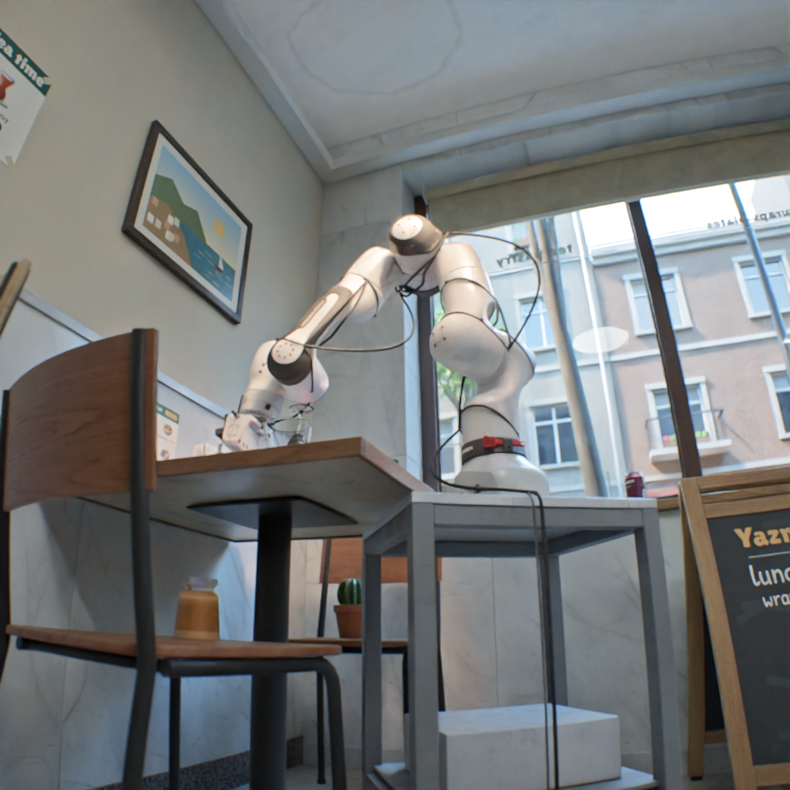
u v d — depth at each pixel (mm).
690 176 2296
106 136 1403
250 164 2130
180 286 1651
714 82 2138
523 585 1822
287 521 1251
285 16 2183
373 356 2341
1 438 803
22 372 1102
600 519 889
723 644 1139
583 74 2435
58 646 723
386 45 2329
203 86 1870
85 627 1147
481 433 1066
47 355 1170
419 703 728
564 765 794
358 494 1115
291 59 2386
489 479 970
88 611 1165
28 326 1128
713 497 1667
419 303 2581
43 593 1064
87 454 652
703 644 1396
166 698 1330
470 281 1214
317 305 1251
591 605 1723
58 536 1128
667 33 2191
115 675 1196
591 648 1676
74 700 1074
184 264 1654
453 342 1085
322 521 1316
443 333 1098
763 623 1142
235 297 1897
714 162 2277
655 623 841
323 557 1828
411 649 766
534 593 1800
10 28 1104
